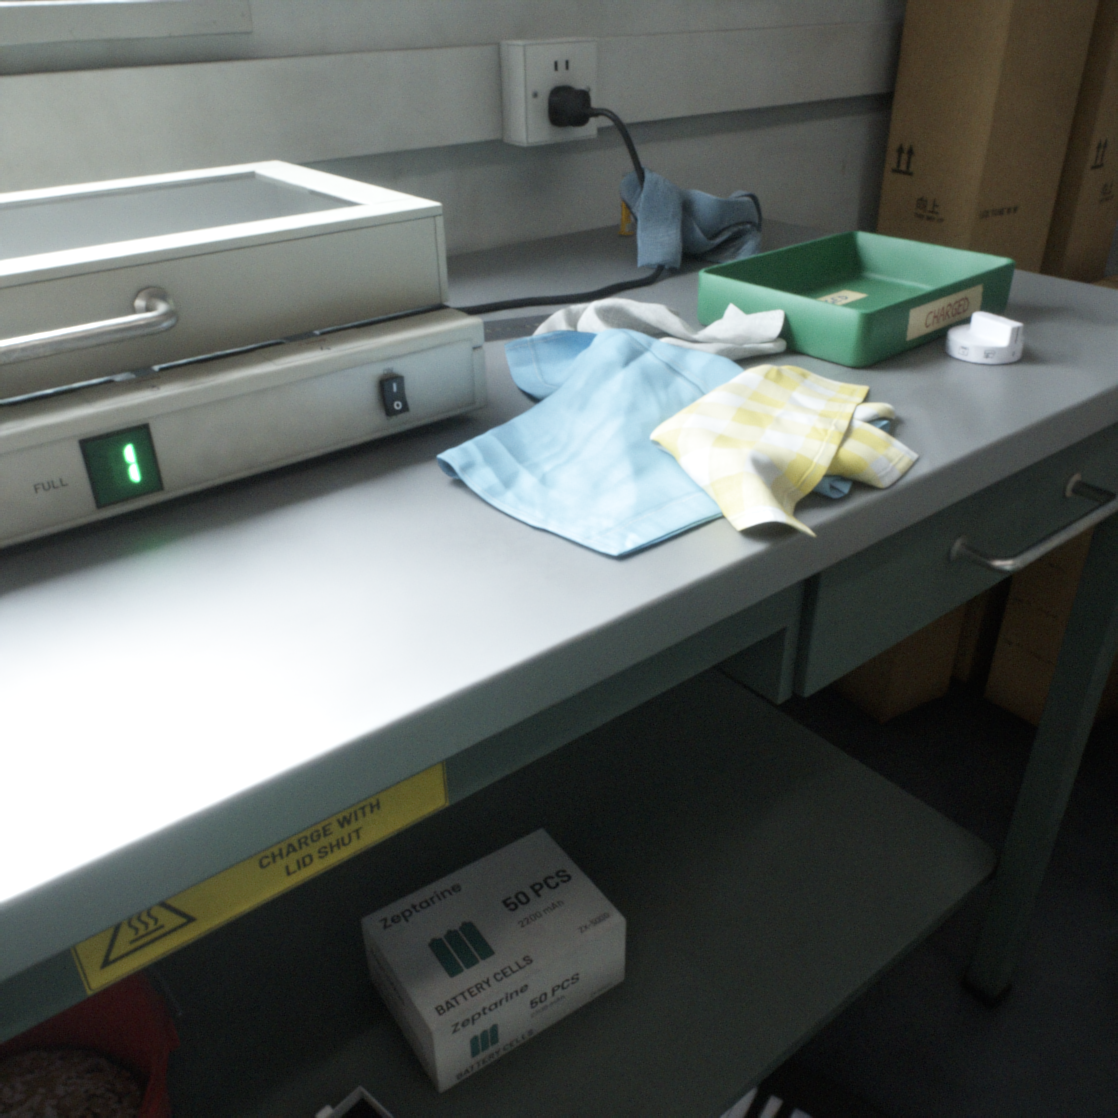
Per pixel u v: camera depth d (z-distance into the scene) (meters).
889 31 1.207
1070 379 0.645
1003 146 1.147
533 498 0.501
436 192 0.945
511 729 0.437
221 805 0.325
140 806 0.323
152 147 0.756
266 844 0.343
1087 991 1.138
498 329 0.756
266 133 0.804
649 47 1.001
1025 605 1.486
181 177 0.663
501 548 0.466
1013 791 1.419
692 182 1.139
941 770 1.459
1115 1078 1.047
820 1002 0.930
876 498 0.506
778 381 0.596
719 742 1.250
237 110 0.783
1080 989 1.140
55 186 0.726
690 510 0.487
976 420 0.589
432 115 0.886
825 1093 0.994
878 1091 1.040
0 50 0.695
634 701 0.486
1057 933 1.207
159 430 0.478
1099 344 0.705
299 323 0.541
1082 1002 1.126
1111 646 0.893
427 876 1.070
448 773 0.423
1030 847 1.010
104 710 0.366
